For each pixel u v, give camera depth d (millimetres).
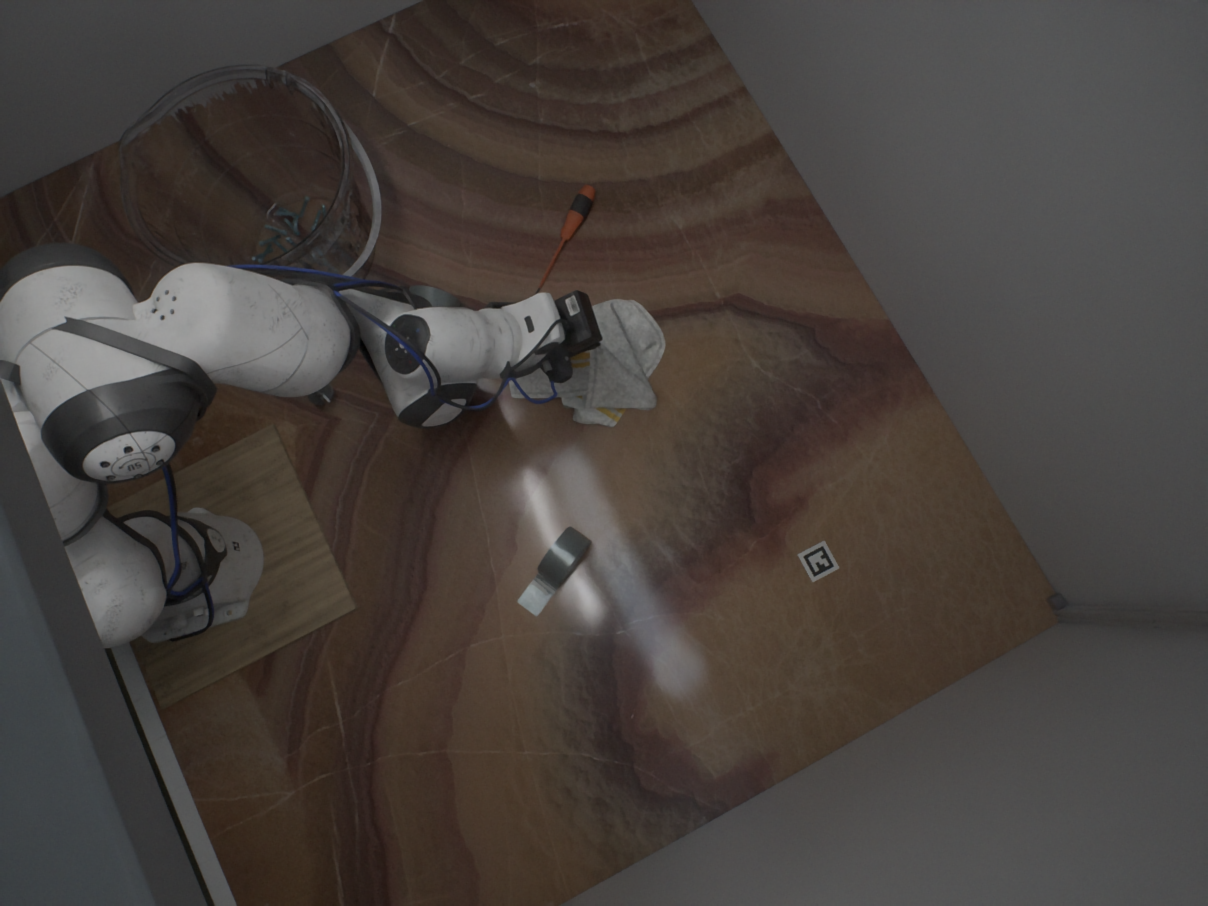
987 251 951
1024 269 903
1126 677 870
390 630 1181
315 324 741
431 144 1324
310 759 1148
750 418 1239
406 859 1123
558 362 1034
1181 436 799
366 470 1225
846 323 1267
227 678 1168
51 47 1118
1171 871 531
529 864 1122
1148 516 906
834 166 1194
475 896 1115
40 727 134
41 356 599
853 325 1266
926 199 1016
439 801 1138
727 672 1170
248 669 1171
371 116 1333
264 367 705
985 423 1146
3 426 154
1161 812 600
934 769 903
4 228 1298
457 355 893
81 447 590
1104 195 743
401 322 883
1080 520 1038
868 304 1273
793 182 1311
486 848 1126
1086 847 608
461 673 1170
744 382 1249
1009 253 914
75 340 605
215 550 1073
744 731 1155
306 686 1167
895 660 1173
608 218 1299
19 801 132
